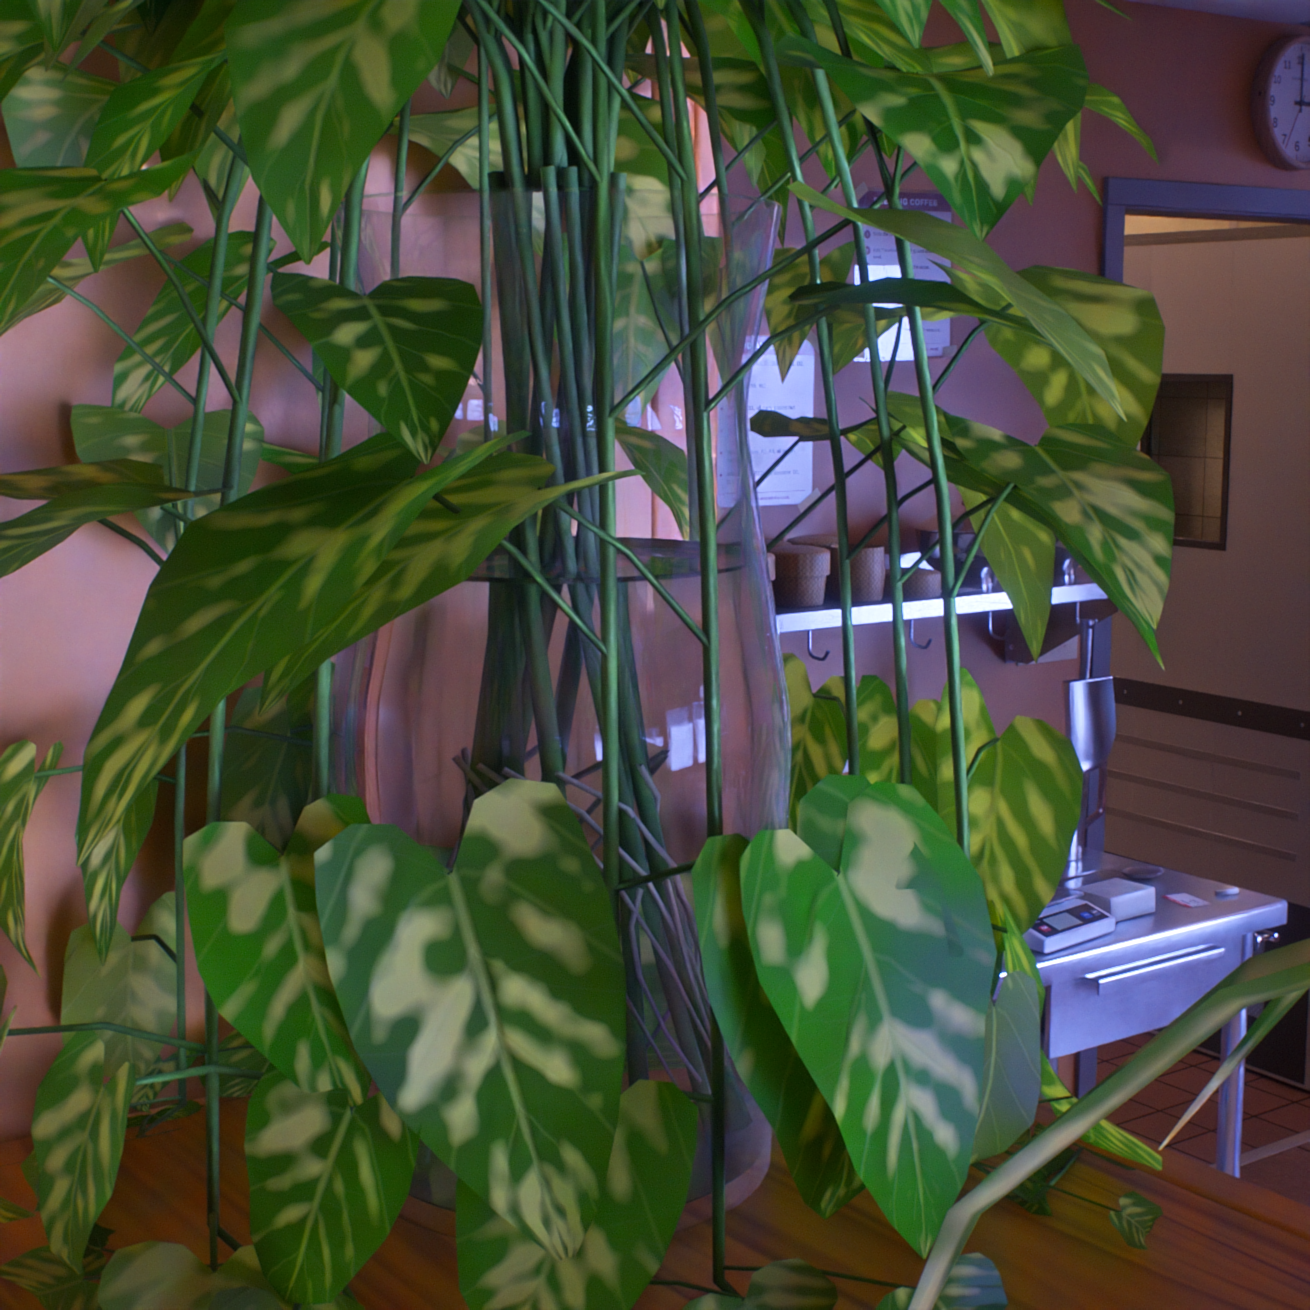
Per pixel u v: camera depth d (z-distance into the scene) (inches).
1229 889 137.42
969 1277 17.09
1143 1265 19.05
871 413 138.37
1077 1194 20.64
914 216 16.69
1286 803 191.93
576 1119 15.93
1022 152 15.92
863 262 21.43
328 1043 16.37
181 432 21.38
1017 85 16.98
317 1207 16.42
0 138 20.94
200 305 21.39
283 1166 16.58
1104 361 16.05
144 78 16.79
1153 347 20.05
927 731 23.29
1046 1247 19.43
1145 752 206.21
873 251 136.68
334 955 15.90
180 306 21.23
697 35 21.94
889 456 21.87
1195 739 200.59
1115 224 149.41
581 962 15.78
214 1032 18.39
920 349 19.58
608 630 16.73
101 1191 16.48
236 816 22.15
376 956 15.91
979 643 147.00
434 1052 15.89
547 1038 15.89
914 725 23.41
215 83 17.96
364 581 13.83
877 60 22.08
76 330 21.64
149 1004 21.90
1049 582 21.92
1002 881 22.15
